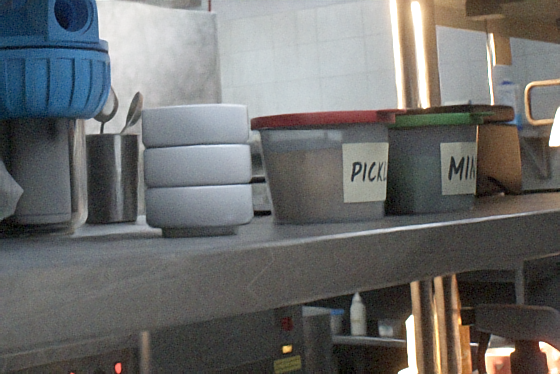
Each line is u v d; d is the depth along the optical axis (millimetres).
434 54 1833
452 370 1759
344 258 728
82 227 1046
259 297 658
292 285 683
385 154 924
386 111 898
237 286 645
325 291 708
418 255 797
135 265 586
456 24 2005
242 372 3630
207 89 4914
